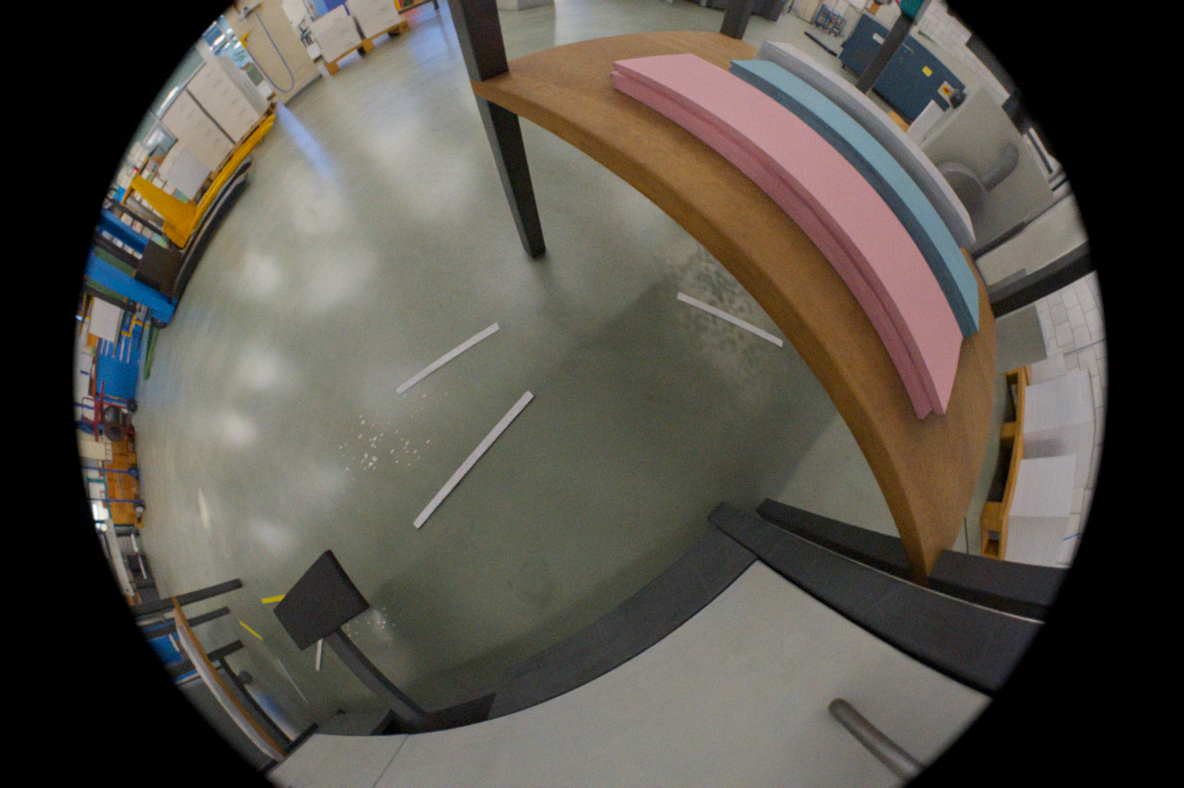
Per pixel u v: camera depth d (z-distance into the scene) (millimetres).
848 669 67
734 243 127
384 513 395
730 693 114
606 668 222
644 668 195
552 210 495
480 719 257
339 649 218
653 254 479
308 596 231
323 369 438
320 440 413
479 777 84
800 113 136
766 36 937
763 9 1154
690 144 139
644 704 147
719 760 59
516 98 154
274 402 422
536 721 171
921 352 94
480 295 463
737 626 177
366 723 188
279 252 498
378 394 431
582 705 177
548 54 169
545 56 168
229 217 577
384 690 208
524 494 408
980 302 135
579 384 438
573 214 494
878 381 114
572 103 147
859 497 401
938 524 95
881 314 111
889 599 85
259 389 427
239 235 535
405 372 439
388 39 970
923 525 97
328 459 407
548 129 164
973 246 226
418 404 429
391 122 586
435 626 357
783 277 123
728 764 53
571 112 144
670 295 465
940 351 94
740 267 135
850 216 107
